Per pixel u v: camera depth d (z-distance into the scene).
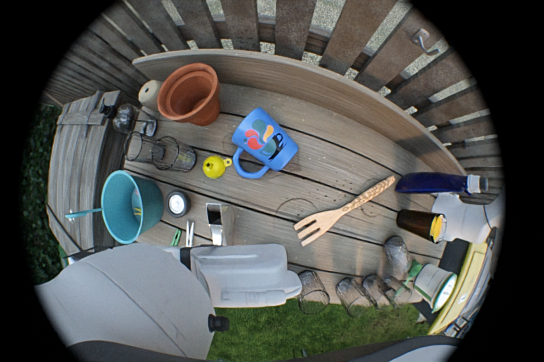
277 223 0.375
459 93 0.111
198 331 0.056
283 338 1.270
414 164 0.347
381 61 0.207
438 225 0.224
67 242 0.396
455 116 0.173
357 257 0.374
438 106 0.201
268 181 0.370
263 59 0.236
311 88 0.290
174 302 0.055
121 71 0.409
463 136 0.196
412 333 1.227
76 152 0.377
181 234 0.388
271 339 1.292
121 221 0.333
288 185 0.369
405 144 0.323
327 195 0.367
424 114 0.269
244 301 0.095
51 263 0.790
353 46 0.208
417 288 0.338
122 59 0.321
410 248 0.366
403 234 0.365
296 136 0.360
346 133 0.353
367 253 0.372
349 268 0.377
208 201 0.378
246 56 0.235
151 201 0.319
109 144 0.422
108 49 0.225
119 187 0.325
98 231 0.444
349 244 0.373
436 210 0.334
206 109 0.264
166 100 0.270
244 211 0.376
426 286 0.295
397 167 0.352
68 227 0.409
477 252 0.241
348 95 0.263
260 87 0.344
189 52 0.235
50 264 0.737
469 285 0.249
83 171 0.381
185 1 0.139
